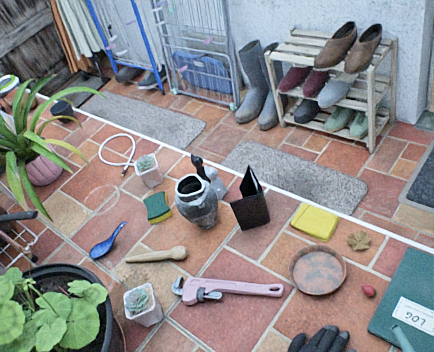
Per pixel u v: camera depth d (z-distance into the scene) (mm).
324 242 955
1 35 2891
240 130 2292
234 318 895
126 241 1141
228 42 2199
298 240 980
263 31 2140
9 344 732
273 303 892
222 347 860
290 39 1922
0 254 1259
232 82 2291
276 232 1014
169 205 1186
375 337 785
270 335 847
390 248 897
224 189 1142
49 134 1656
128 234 1157
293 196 1075
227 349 854
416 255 851
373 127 1790
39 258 1198
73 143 1558
